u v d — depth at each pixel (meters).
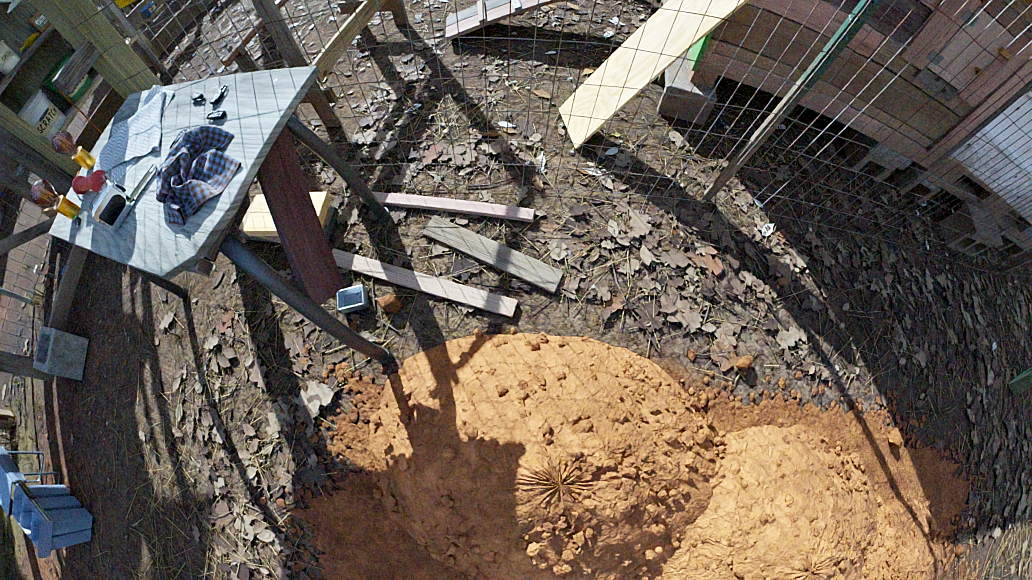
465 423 0.827
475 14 1.397
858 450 0.885
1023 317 1.022
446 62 1.381
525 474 0.737
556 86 1.327
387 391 0.952
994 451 0.810
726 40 0.954
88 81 1.065
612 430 0.812
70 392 0.890
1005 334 0.999
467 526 0.753
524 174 1.180
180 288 1.007
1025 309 1.037
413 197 1.133
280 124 0.526
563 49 1.411
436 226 1.105
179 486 0.826
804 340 1.004
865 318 1.036
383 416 0.928
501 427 0.802
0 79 0.596
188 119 0.540
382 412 0.936
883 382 0.959
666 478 0.788
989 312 1.040
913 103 0.820
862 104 0.943
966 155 0.865
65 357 0.834
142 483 0.815
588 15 1.510
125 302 1.034
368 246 1.104
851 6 0.657
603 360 0.954
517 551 0.734
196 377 0.949
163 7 1.396
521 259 1.071
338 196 1.158
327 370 0.980
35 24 0.643
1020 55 0.414
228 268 1.081
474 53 1.399
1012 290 1.082
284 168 0.657
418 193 1.157
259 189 1.186
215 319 1.021
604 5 1.549
